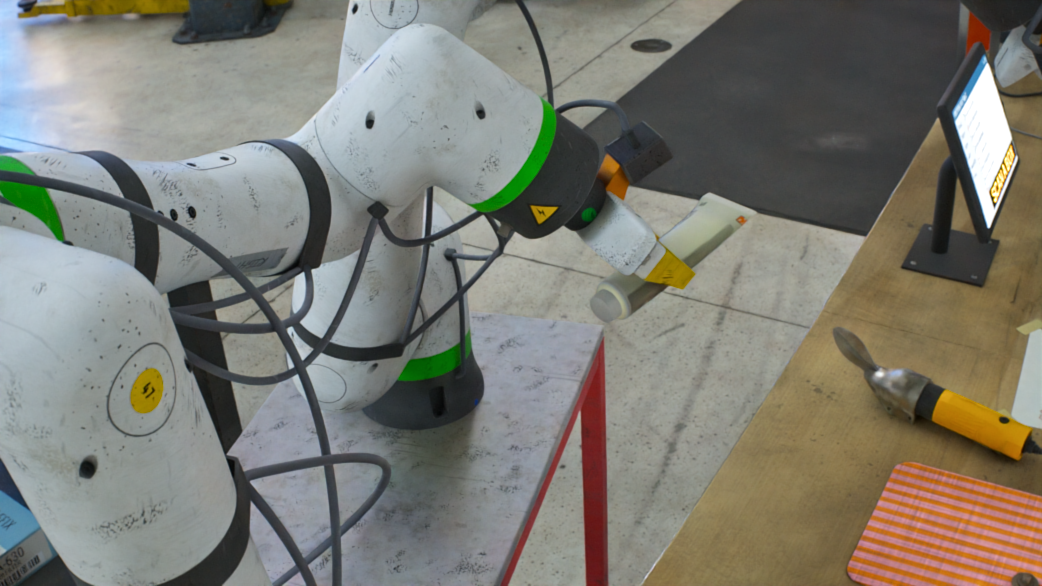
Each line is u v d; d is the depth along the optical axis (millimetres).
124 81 5169
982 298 1583
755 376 3069
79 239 694
